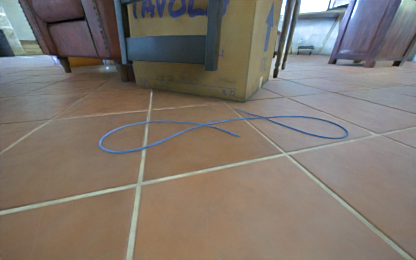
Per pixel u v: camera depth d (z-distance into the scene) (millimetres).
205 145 300
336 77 974
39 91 659
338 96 600
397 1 1209
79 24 773
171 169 241
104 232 159
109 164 251
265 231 160
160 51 486
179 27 520
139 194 202
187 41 438
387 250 146
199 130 354
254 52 484
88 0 629
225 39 468
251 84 547
